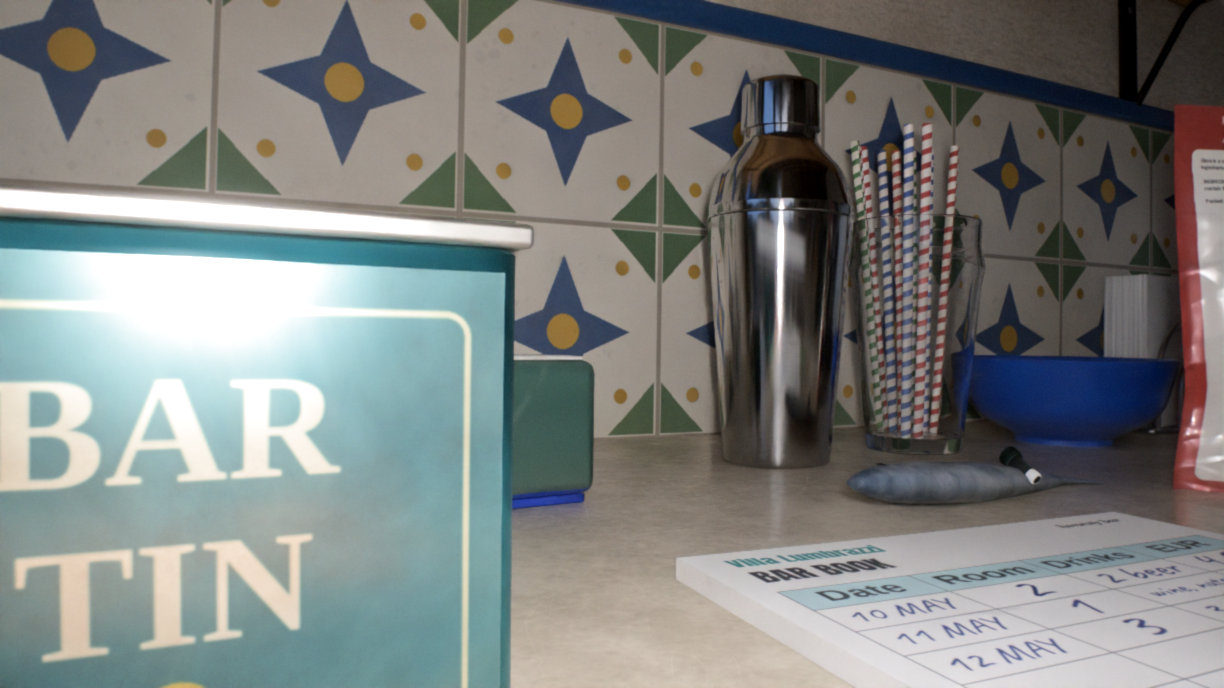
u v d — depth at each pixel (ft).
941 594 0.718
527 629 0.685
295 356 0.384
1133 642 0.598
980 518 1.130
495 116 1.834
